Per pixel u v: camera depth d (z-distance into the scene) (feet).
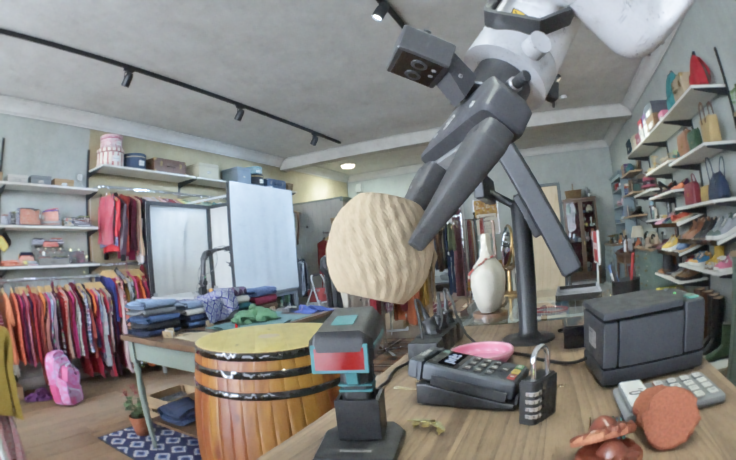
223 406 3.562
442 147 1.062
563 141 25.264
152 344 6.549
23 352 8.164
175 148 17.153
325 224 24.182
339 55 11.948
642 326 1.612
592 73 13.710
